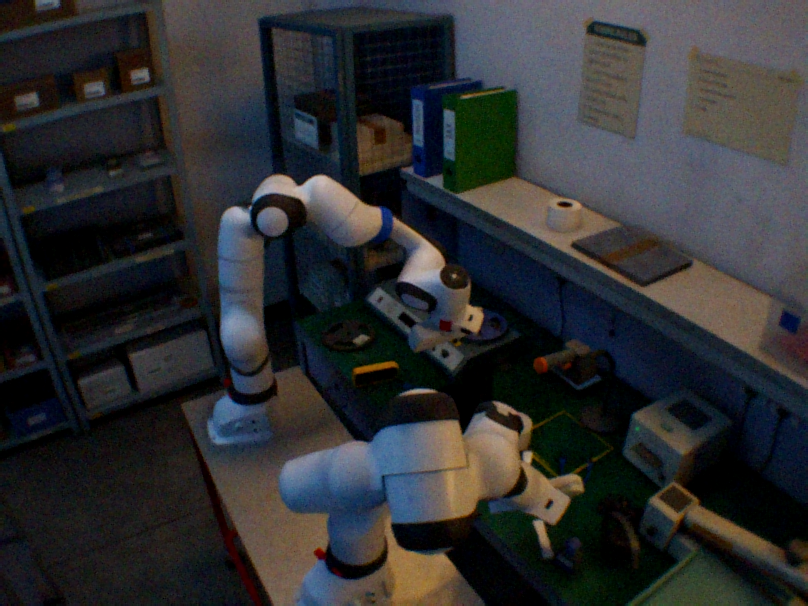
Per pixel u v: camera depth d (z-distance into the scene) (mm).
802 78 1142
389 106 2608
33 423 2697
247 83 3020
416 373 1934
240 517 1444
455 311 1532
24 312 2872
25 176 2618
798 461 1353
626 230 1662
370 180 2951
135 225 2909
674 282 1442
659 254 1536
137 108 2781
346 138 2082
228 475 1566
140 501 2501
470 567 2201
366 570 1170
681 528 1264
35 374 2940
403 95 2491
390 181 2793
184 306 2975
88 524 2377
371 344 2075
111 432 2879
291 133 2628
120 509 2458
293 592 1251
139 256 2669
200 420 1753
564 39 1712
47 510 2429
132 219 3000
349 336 2097
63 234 2663
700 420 1453
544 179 1981
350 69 1975
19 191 2477
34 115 2197
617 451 1597
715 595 1103
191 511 2461
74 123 2647
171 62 2772
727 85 1315
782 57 1167
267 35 2431
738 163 1361
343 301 2736
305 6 2994
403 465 780
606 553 1285
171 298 3026
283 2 2926
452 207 1975
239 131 3110
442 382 1891
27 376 2917
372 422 1875
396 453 791
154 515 2436
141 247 2697
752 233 1383
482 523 1440
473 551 2264
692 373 1605
